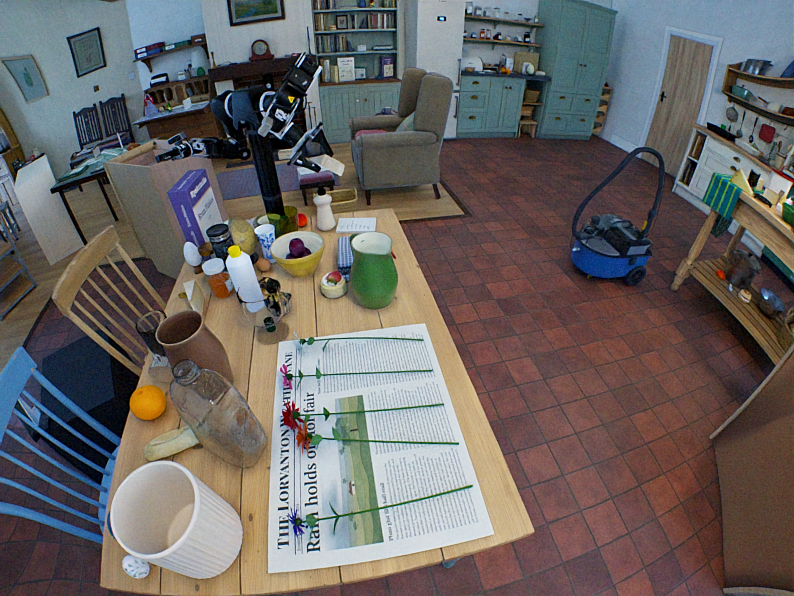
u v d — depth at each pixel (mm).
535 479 1313
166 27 3281
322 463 636
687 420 1460
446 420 707
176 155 1153
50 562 901
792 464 767
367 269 867
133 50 3320
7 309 2017
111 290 2226
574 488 1274
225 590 463
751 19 2237
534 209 3076
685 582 907
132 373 1371
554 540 1132
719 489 1170
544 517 1199
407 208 3051
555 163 4080
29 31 2659
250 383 776
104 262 2506
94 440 1062
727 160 2758
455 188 3392
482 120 4570
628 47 4084
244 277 865
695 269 2038
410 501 572
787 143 2238
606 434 1444
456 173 3702
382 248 928
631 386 1632
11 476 1128
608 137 5111
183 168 1801
